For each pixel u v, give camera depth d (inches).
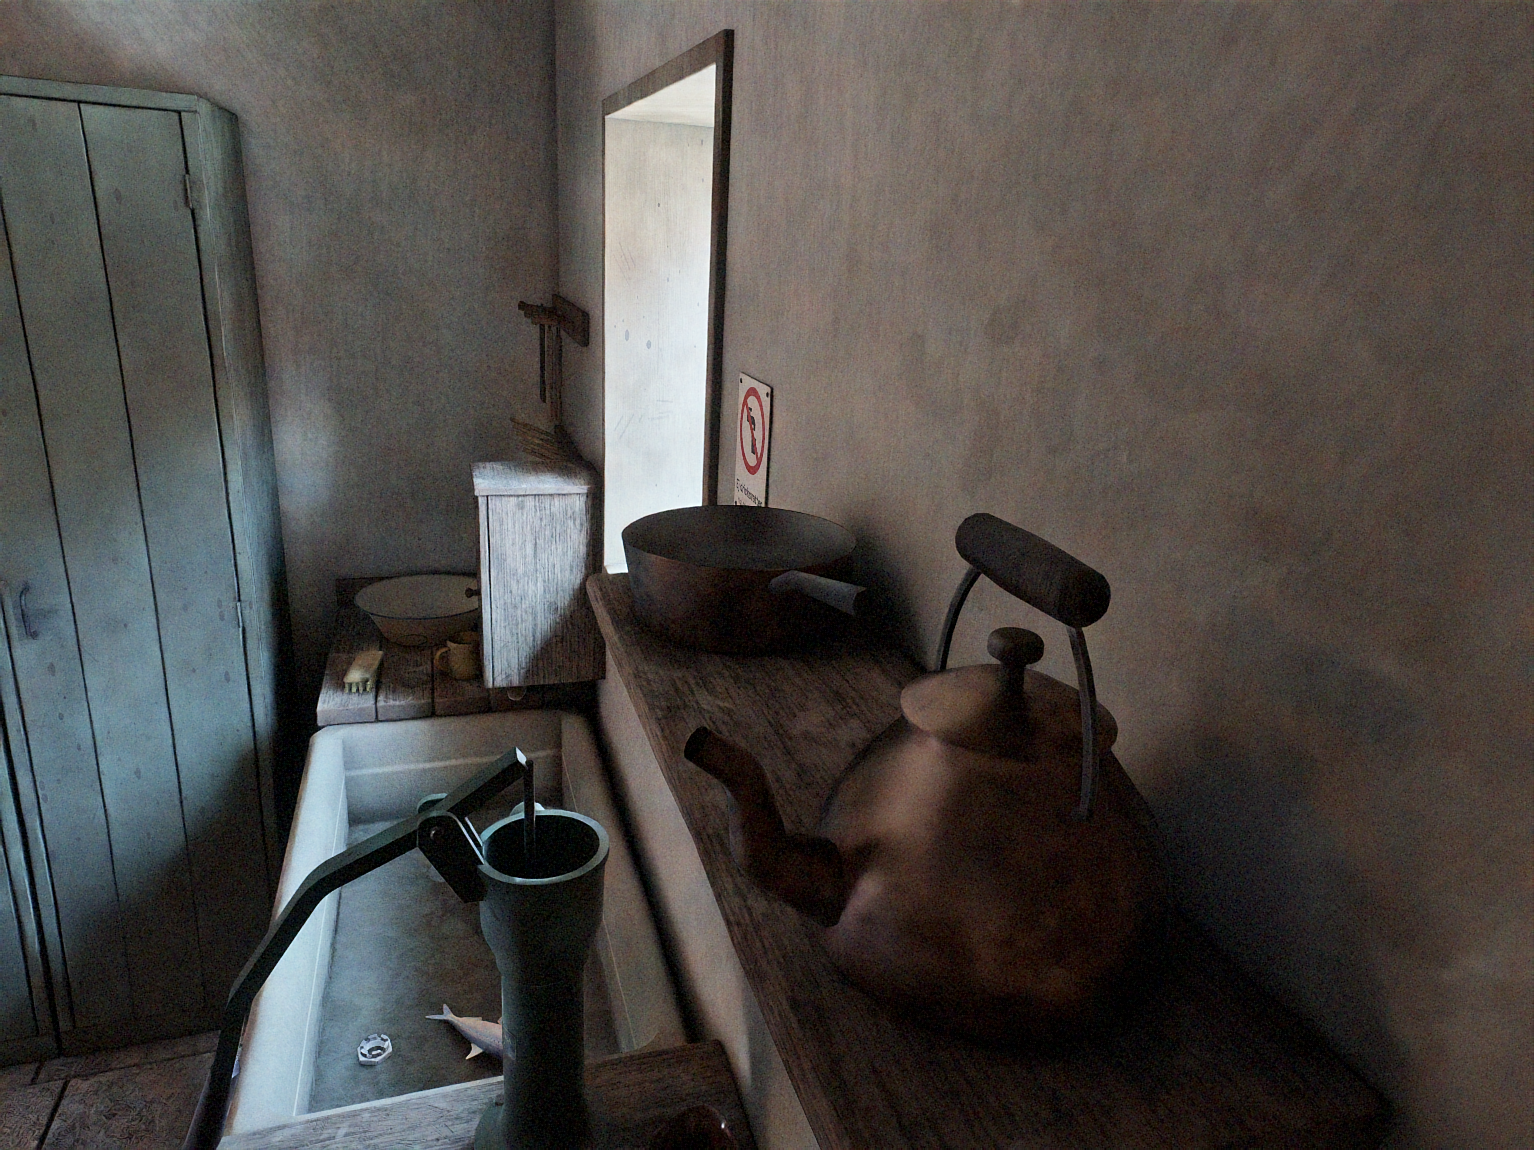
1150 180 18.90
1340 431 15.22
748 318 42.79
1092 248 20.59
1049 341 22.13
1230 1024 16.06
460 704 87.61
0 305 74.84
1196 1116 14.36
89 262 75.50
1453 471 13.62
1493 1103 13.60
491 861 43.02
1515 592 12.94
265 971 39.74
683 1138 39.44
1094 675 21.13
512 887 39.73
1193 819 18.56
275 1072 51.78
